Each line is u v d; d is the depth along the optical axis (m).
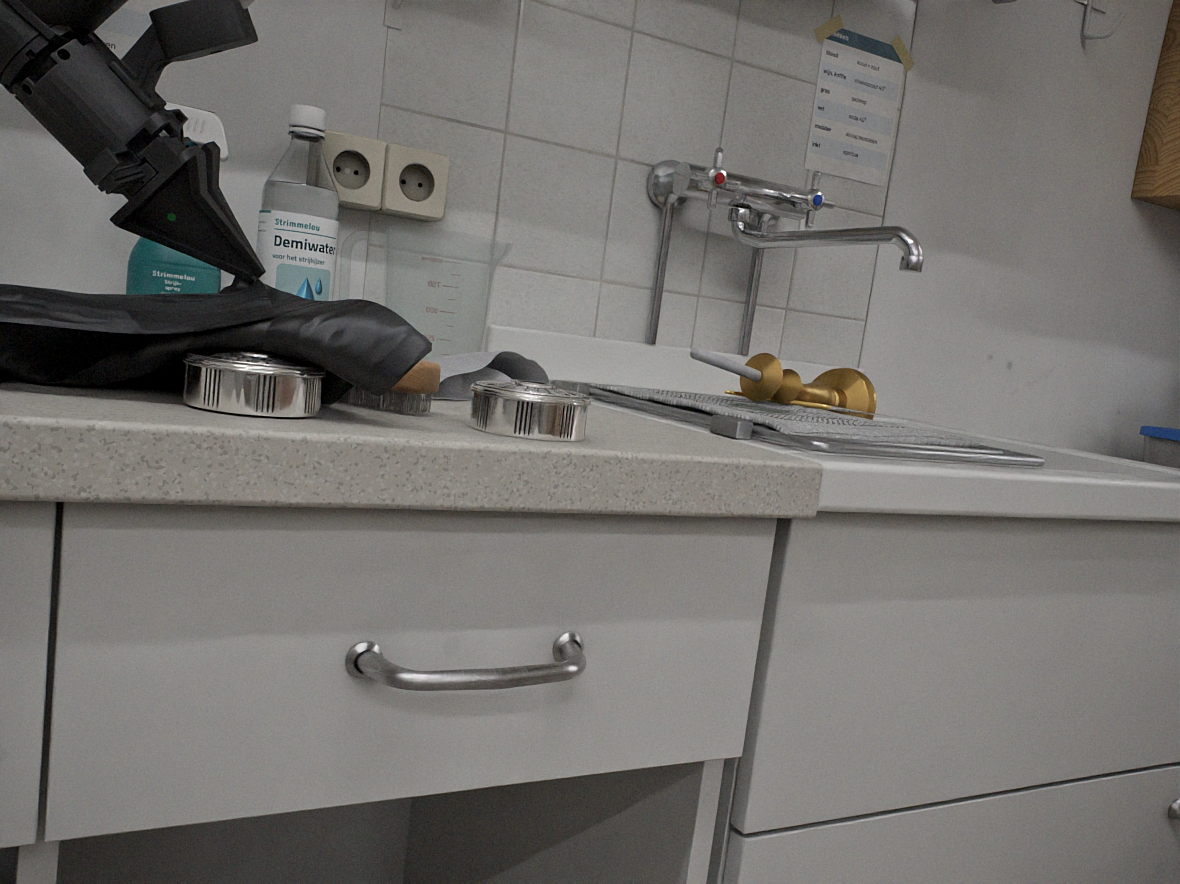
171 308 0.544
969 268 1.530
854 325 1.443
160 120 0.546
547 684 0.606
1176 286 1.778
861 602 0.734
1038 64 1.523
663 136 1.242
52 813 0.486
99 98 0.539
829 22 1.327
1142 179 1.658
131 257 0.910
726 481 0.612
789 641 0.707
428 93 1.096
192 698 0.507
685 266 1.291
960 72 1.452
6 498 0.431
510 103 1.143
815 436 0.750
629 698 0.637
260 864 1.143
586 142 1.195
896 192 1.435
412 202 1.064
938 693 0.791
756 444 0.726
